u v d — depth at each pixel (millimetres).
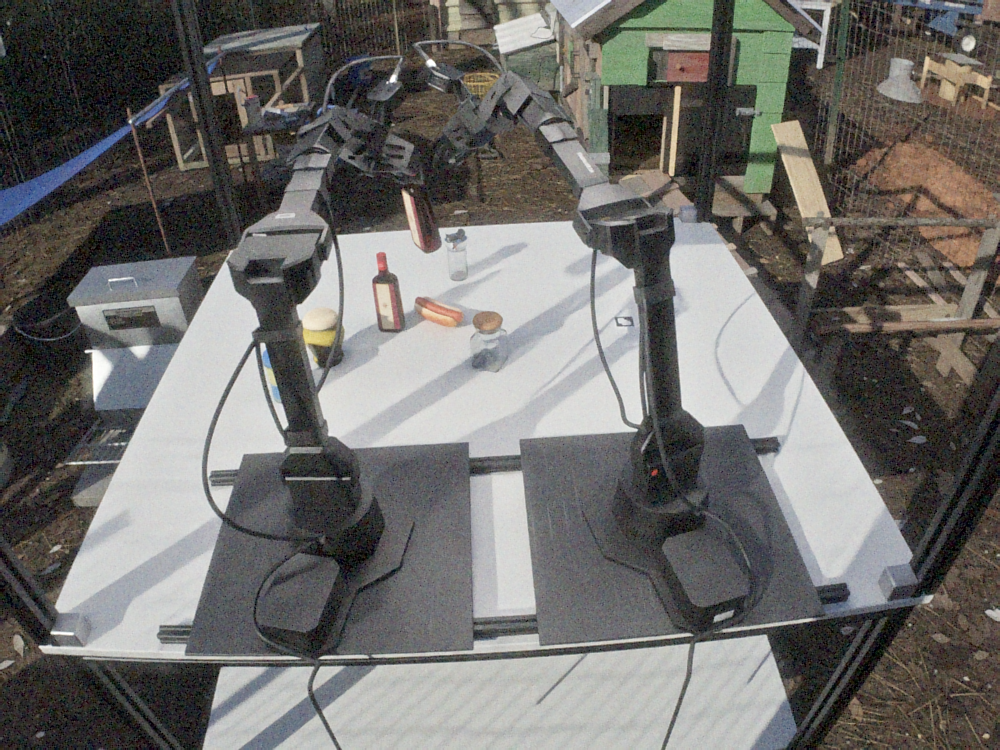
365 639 859
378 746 1355
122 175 4808
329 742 1362
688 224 1804
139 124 2540
